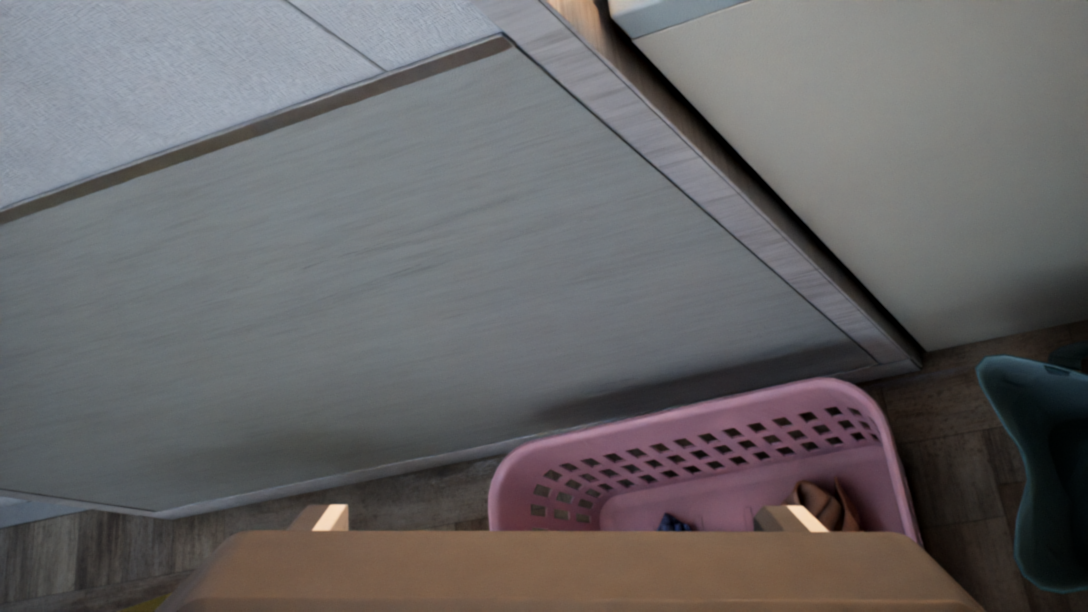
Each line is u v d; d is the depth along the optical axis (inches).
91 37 22.98
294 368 43.42
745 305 41.37
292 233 32.22
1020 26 26.95
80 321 36.98
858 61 27.76
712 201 32.66
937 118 30.88
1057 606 46.07
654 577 5.81
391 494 61.54
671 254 36.21
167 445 52.09
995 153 33.22
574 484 57.09
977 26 26.78
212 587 5.71
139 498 61.66
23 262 32.40
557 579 5.79
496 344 42.94
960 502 49.00
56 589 69.56
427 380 46.39
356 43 24.01
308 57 24.33
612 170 30.37
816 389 45.17
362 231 32.52
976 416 49.93
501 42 24.22
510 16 23.38
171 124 26.35
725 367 48.51
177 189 29.15
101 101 25.19
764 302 41.25
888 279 42.36
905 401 51.47
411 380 46.20
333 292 36.62
